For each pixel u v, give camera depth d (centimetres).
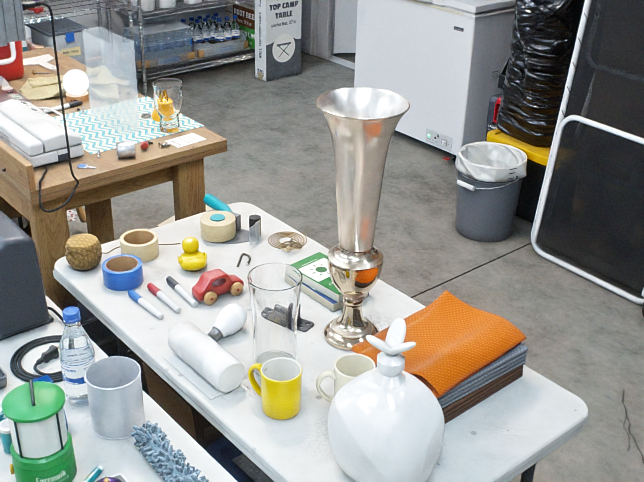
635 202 339.6
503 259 380.0
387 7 472.9
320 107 165.6
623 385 302.4
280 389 164.4
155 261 221.4
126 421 160.9
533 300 350.7
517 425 168.7
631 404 293.2
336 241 390.7
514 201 387.5
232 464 210.7
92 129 256.9
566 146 360.2
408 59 472.2
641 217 341.8
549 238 374.6
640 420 285.8
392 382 144.5
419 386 146.4
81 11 551.7
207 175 450.5
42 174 226.4
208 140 251.7
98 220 317.1
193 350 177.7
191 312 201.1
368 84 503.0
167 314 200.1
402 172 460.2
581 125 352.9
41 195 221.2
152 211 412.4
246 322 198.0
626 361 315.1
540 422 169.6
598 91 347.4
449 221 411.0
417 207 423.5
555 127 393.7
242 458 211.7
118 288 208.0
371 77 499.3
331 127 167.5
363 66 501.8
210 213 234.5
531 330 331.5
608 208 349.5
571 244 366.2
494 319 181.6
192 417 212.9
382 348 141.1
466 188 386.0
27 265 184.5
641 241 362.4
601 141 346.9
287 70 597.2
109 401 157.7
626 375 307.6
